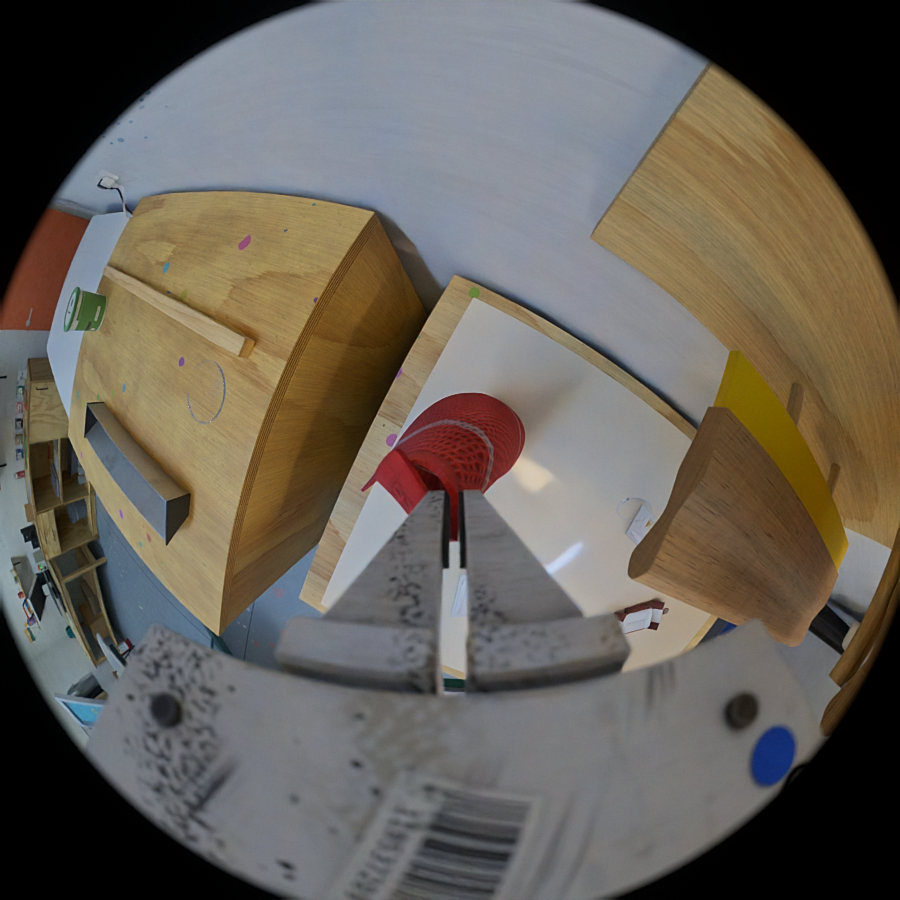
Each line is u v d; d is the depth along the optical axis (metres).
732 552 0.129
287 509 0.533
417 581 0.066
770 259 0.074
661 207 0.106
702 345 0.229
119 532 1.601
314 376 0.403
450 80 0.082
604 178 0.124
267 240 0.299
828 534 0.118
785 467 0.118
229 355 0.325
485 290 0.398
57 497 1.080
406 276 0.493
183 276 0.312
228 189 0.307
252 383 0.327
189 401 0.338
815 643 0.489
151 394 0.344
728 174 0.051
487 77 0.074
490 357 0.410
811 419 0.136
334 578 0.475
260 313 0.314
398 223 0.332
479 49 0.051
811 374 0.105
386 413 0.432
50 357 0.424
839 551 0.117
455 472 0.127
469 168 0.177
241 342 0.299
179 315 0.300
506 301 0.398
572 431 0.416
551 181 0.154
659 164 0.077
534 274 0.318
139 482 0.347
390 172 0.215
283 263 0.303
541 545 0.442
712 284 0.133
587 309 0.328
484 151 0.149
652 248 0.146
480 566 0.071
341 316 0.380
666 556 0.129
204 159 0.191
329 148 0.184
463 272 0.416
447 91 0.093
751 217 0.062
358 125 0.144
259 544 0.468
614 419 0.408
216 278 0.311
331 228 0.294
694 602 0.134
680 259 0.136
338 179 0.249
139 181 0.211
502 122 0.112
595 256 0.219
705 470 0.119
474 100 0.097
